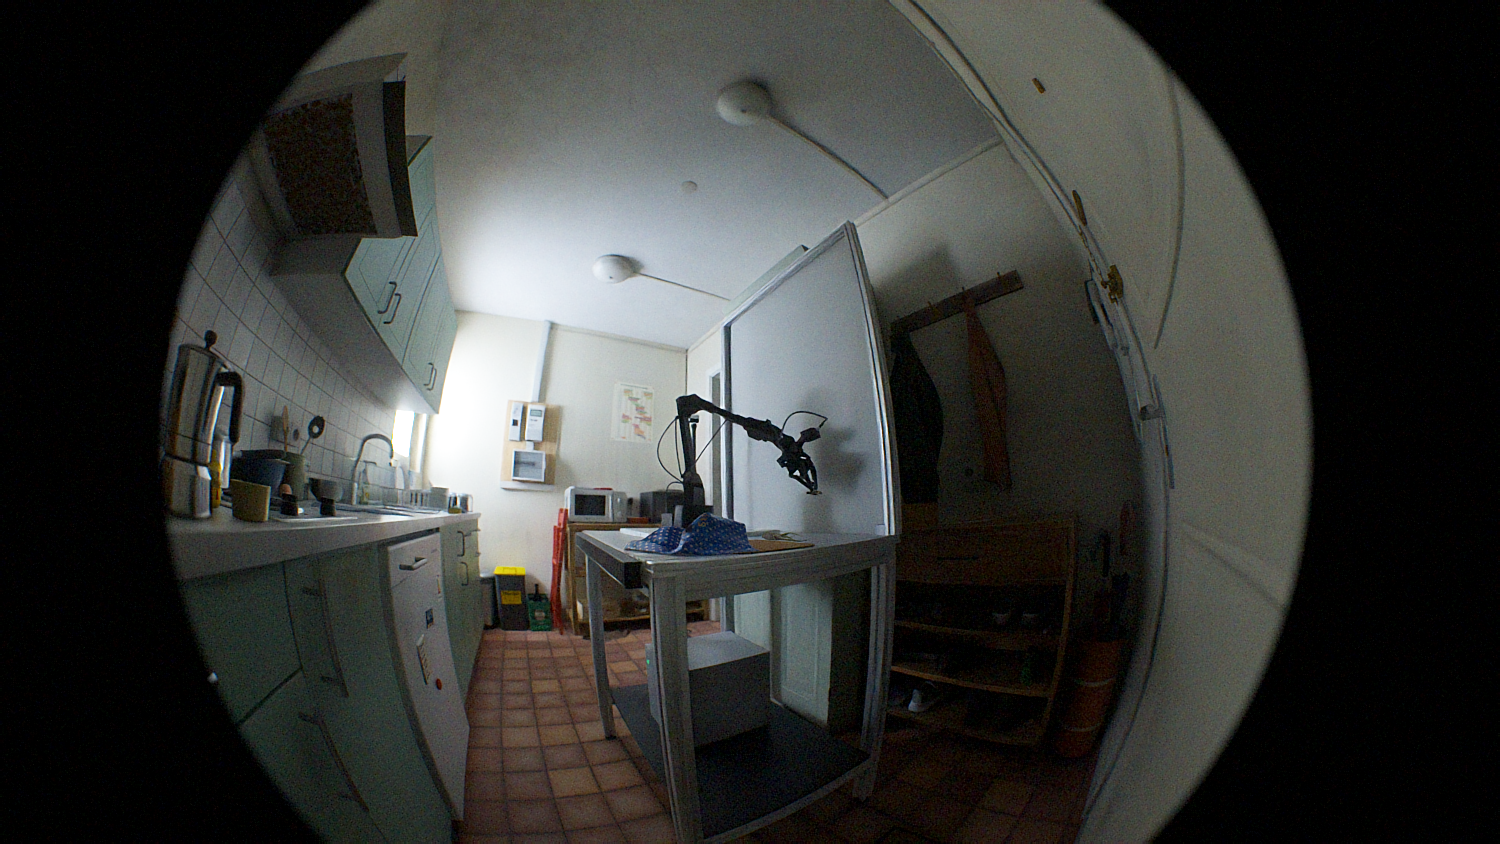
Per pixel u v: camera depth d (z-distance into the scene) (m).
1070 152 0.268
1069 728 0.507
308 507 0.380
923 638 1.265
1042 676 0.665
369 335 0.684
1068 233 0.751
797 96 1.014
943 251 1.342
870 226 1.718
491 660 1.495
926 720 0.882
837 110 1.068
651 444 3.269
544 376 2.798
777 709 0.991
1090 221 0.407
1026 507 1.018
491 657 1.534
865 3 0.485
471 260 1.839
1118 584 0.531
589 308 2.740
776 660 1.348
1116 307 0.468
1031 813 0.323
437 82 0.532
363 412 1.036
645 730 0.841
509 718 0.991
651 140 1.247
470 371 2.422
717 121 1.166
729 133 1.240
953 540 0.961
